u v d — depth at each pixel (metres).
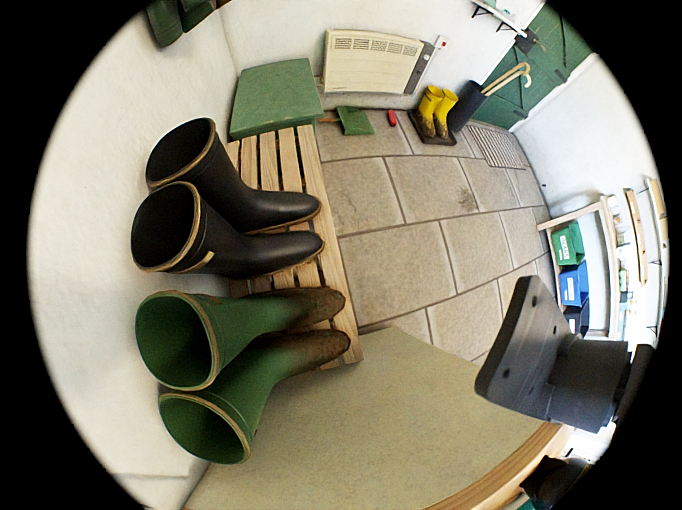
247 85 0.595
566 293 0.989
